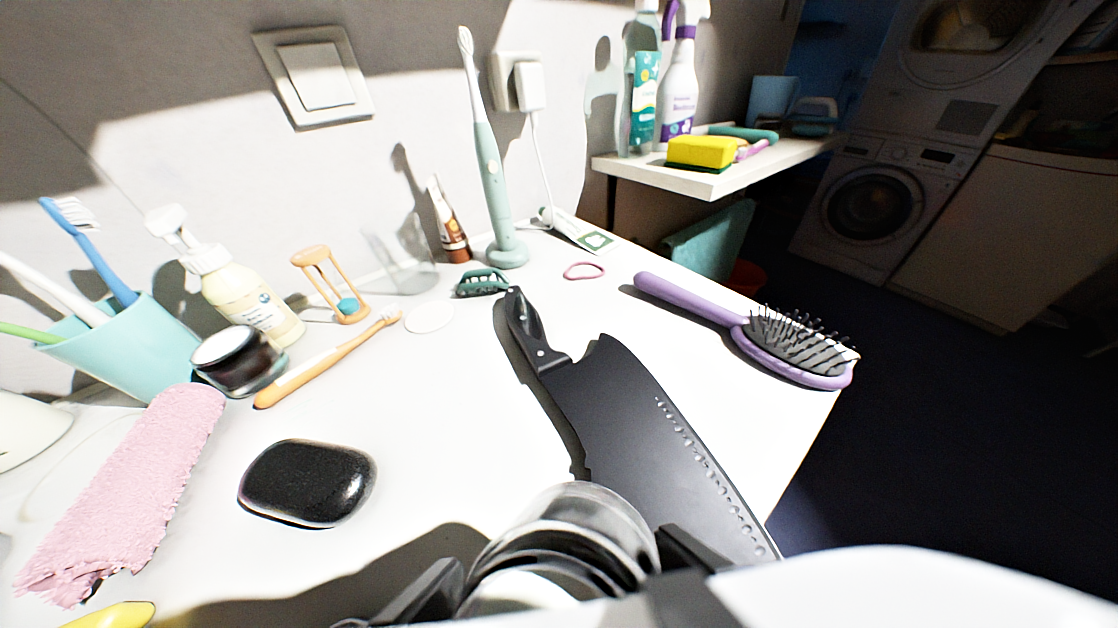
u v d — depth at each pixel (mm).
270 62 226
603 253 404
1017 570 601
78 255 205
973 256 1175
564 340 278
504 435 206
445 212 352
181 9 180
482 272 329
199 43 196
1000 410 947
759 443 190
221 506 169
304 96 251
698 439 184
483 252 429
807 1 1618
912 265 1391
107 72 173
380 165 331
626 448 182
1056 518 669
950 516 722
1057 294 981
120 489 139
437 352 274
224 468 189
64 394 235
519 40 349
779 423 199
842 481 844
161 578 136
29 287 194
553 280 360
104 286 225
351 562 148
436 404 229
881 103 1241
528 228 485
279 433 212
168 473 162
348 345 272
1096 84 966
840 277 1699
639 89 411
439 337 290
